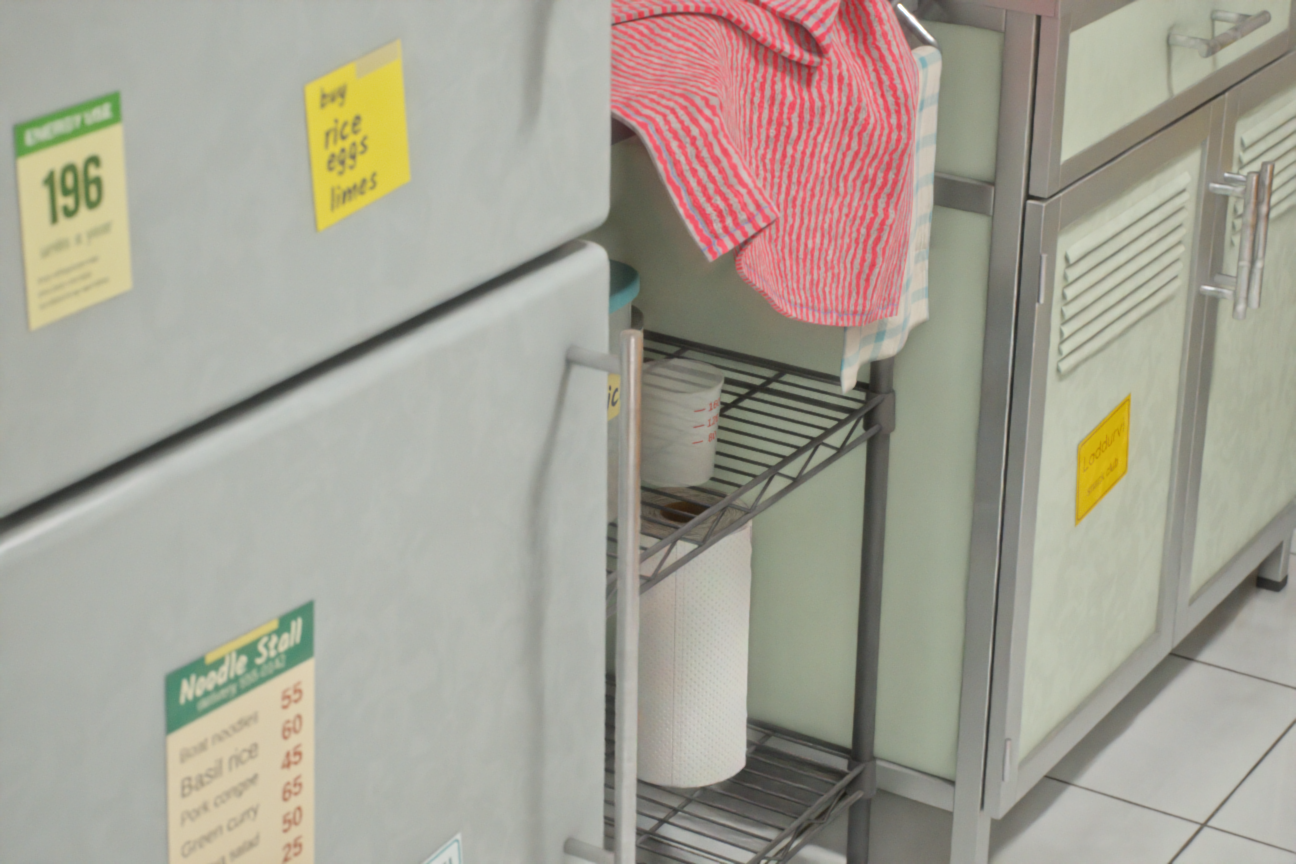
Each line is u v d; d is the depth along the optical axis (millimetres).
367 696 1396
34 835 1202
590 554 1553
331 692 1368
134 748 1247
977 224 2233
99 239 1152
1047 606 2406
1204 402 2619
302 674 1343
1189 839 2554
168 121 1173
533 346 1455
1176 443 2587
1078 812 2595
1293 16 2590
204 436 1254
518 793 1544
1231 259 2612
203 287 1216
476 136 1368
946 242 2254
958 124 2213
